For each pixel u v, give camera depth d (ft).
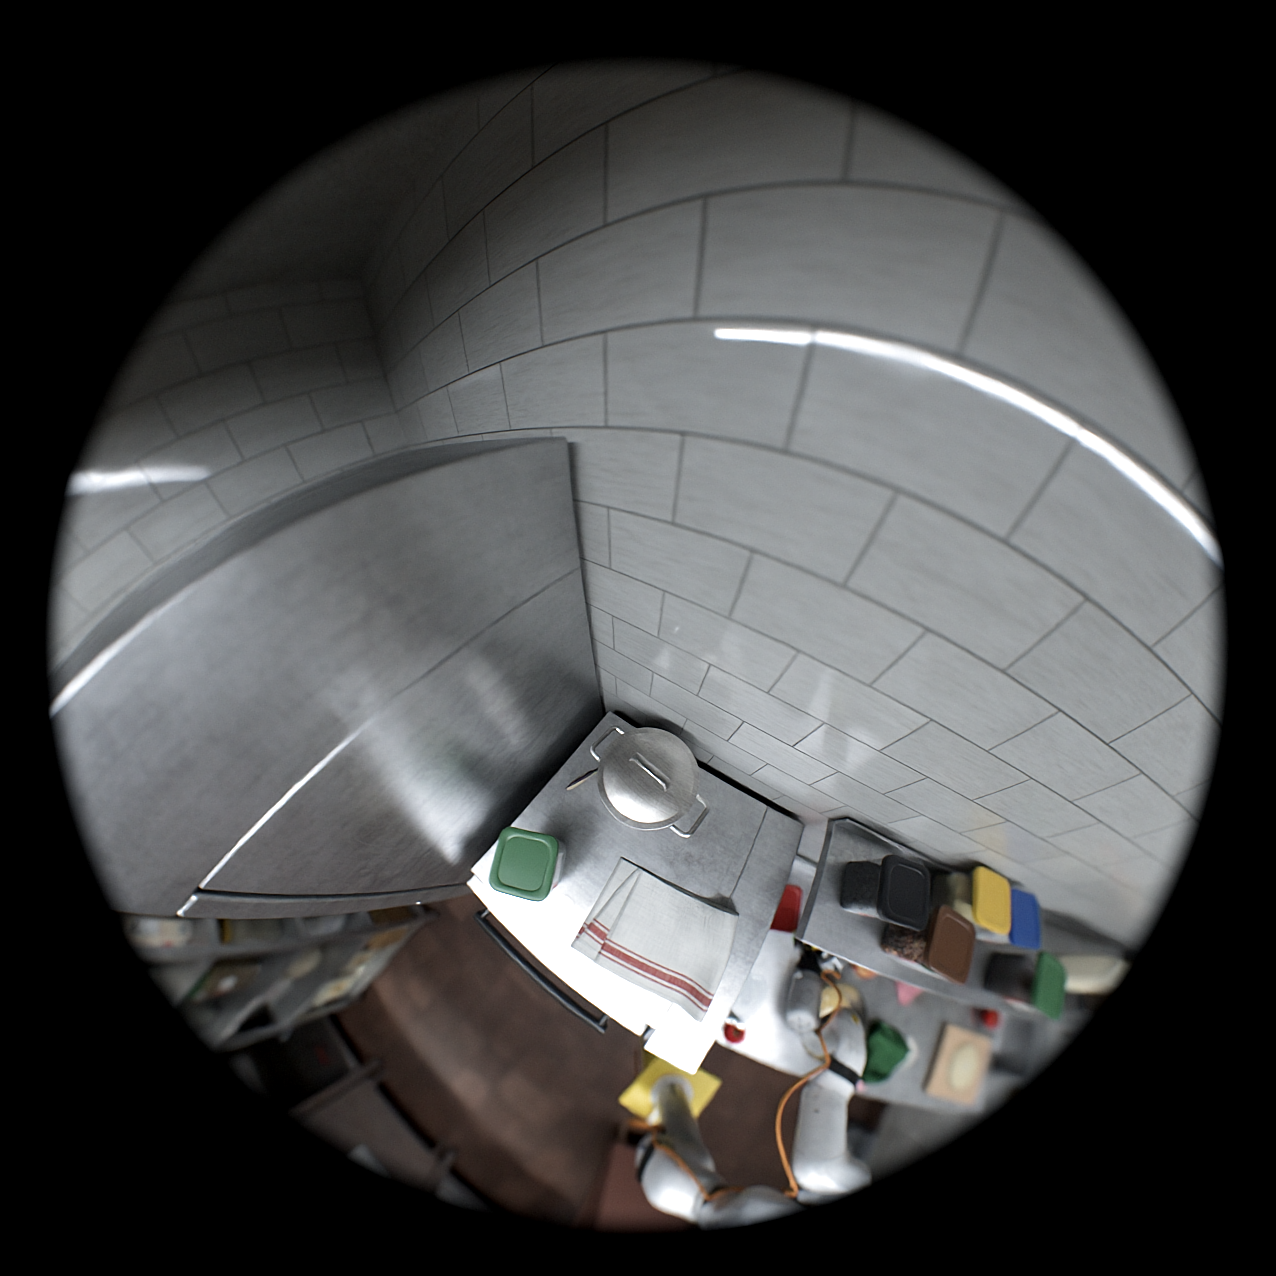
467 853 1.464
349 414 1.221
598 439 0.866
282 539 0.322
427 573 0.679
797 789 1.551
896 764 0.932
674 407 0.657
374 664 0.628
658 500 0.910
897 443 0.407
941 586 0.511
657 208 0.265
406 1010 1.991
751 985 1.588
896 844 1.177
